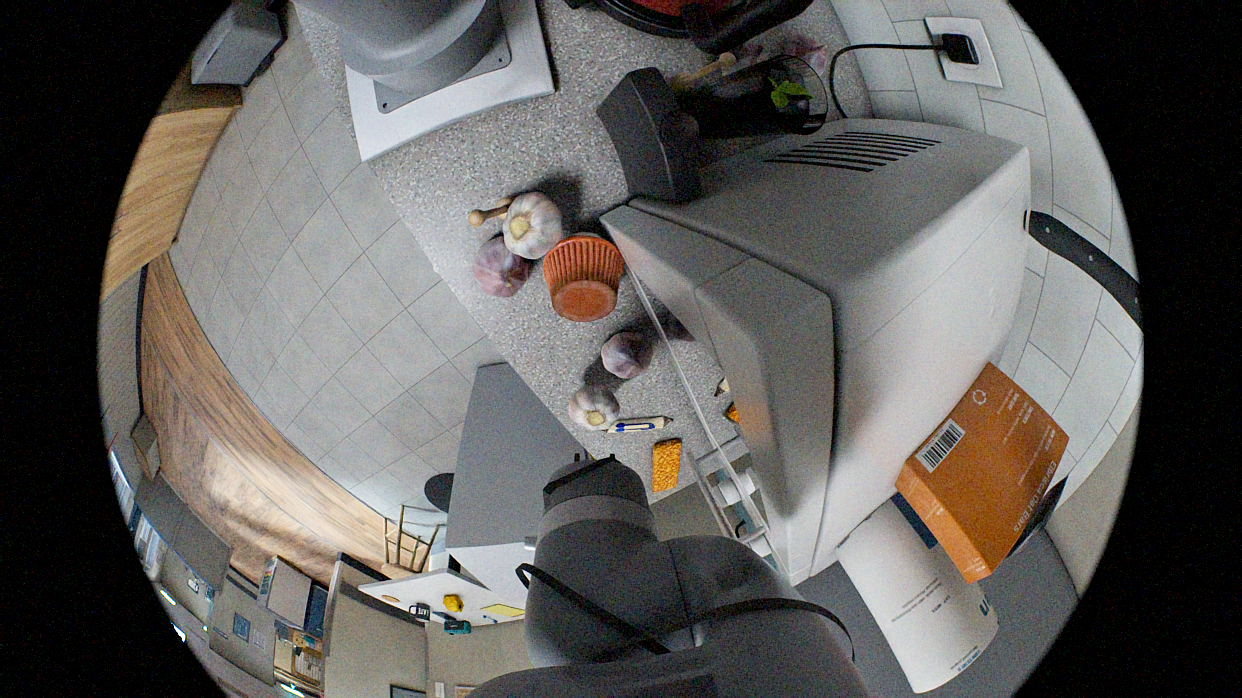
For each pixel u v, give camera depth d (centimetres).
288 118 55.2
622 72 23.3
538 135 25.1
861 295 7.8
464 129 23.0
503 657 113.5
